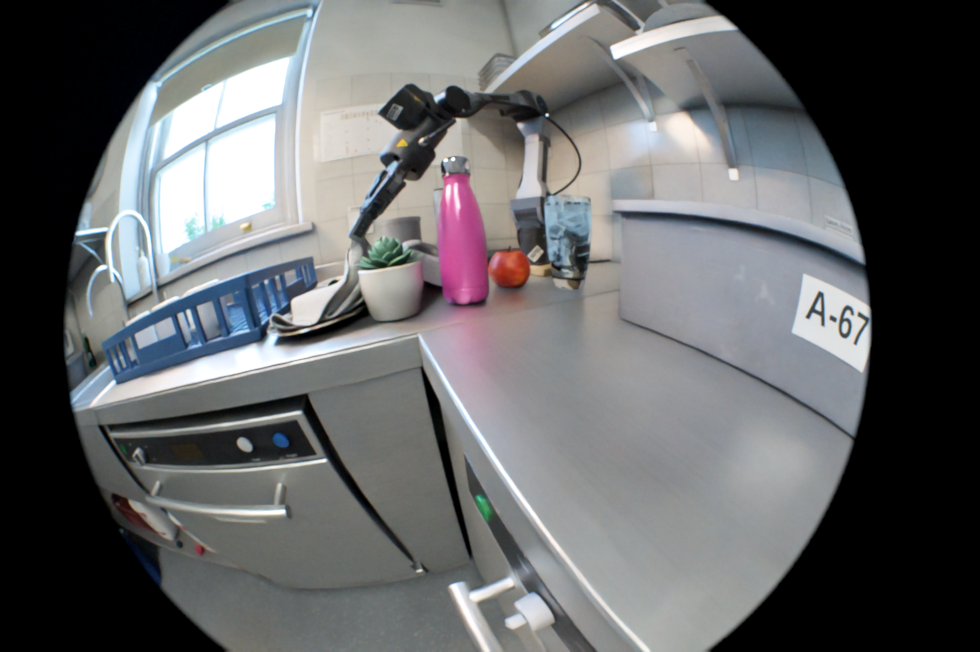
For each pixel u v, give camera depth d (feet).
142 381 0.469
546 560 0.215
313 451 0.844
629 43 0.466
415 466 1.110
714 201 1.035
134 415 0.340
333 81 1.619
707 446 0.248
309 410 0.866
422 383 0.968
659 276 0.605
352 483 1.155
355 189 2.296
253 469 0.751
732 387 0.344
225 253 1.799
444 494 1.278
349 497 1.001
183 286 1.647
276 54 1.127
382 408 0.936
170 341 0.626
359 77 1.718
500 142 2.676
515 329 0.795
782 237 0.200
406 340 0.843
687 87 0.600
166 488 0.466
